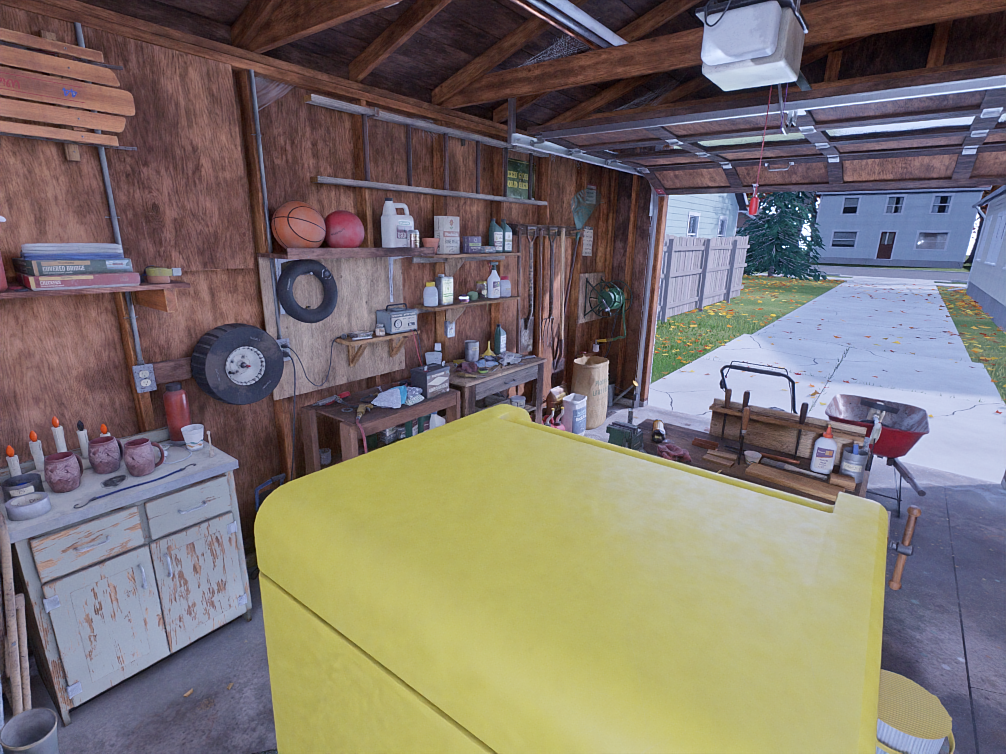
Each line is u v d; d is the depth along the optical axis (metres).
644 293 5.124
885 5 1.864
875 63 3.707
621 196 5.065
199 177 2.172
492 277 3.664
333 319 2.809
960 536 3.093
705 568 0.650
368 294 2.963
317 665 0.761
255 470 2.718
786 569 0.654
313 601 0.730
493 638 0.545
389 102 2.854
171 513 1.917
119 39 1.886
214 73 2.146
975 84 1.878
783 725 0.439
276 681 0.867
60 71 1.654
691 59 2.287
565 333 5.026
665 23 3.052
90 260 1.733
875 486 3.698
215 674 2.028
